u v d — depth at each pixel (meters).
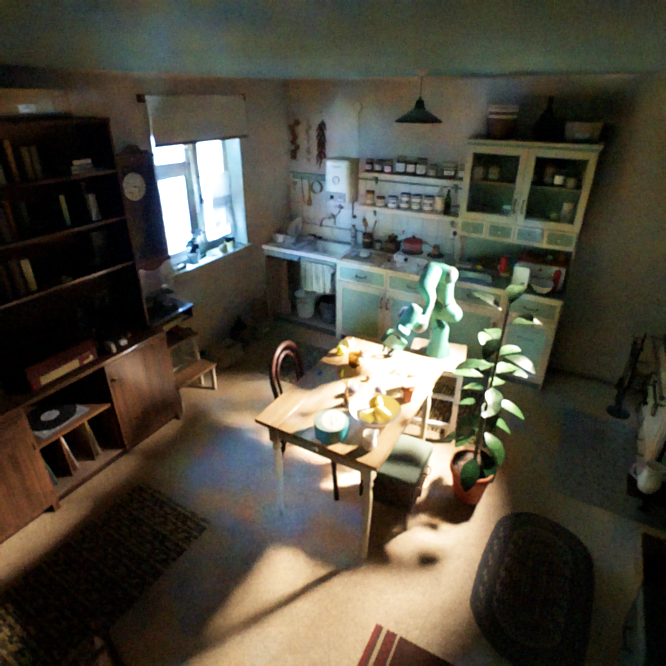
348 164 4.127
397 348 2.627
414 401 2.454
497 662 1.981
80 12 0.858
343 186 4.223
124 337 2.994
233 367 4.144
